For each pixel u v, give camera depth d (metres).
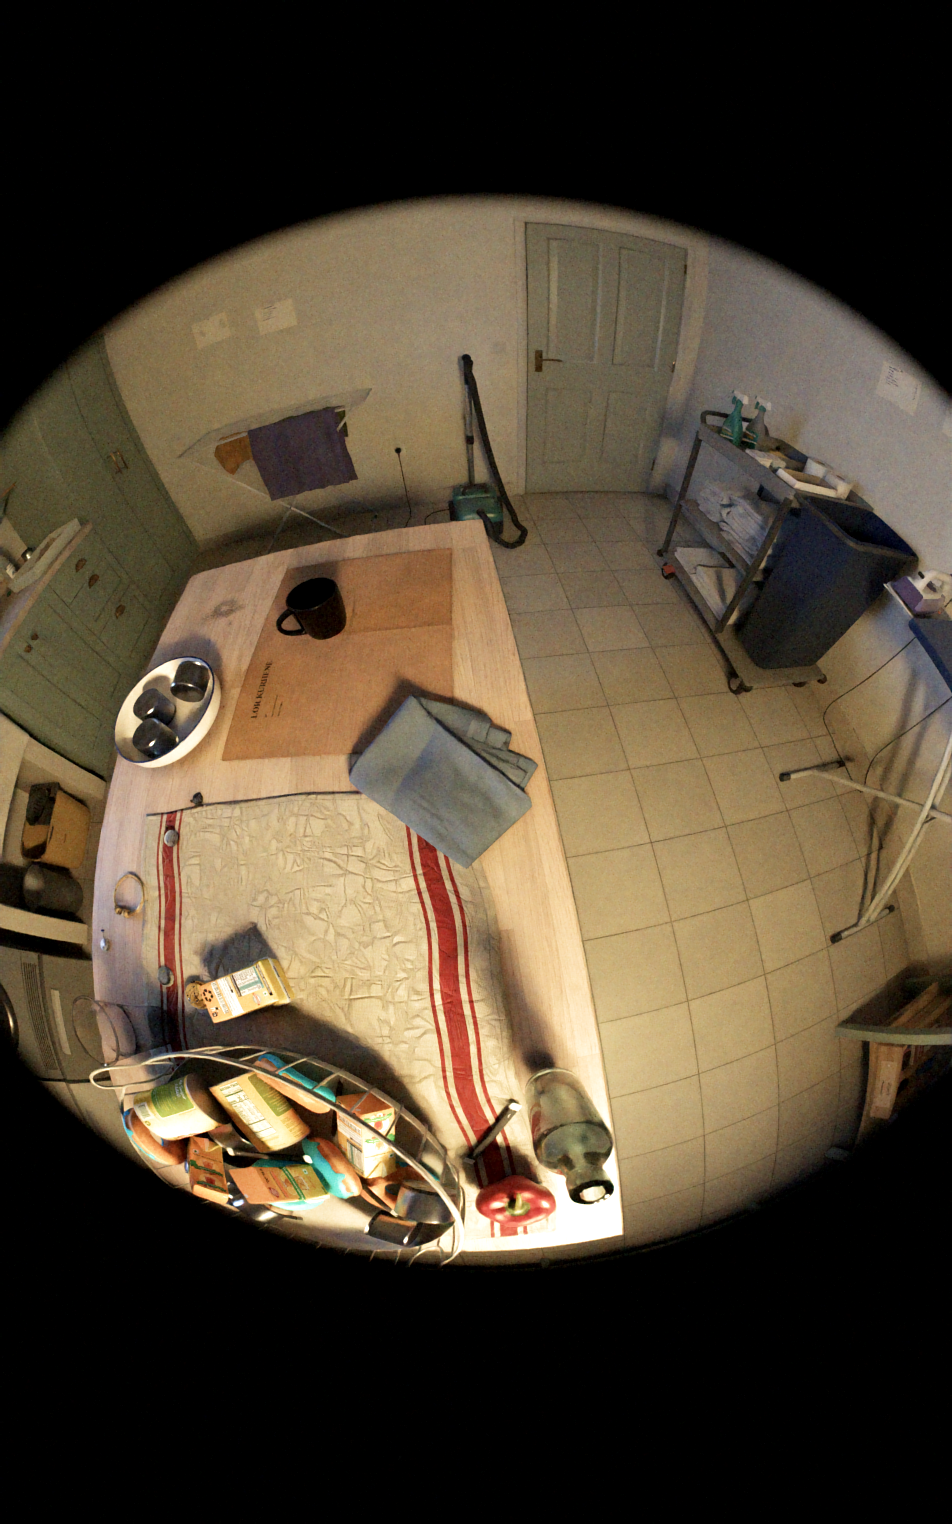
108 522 1.421
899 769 1.141
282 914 0.434
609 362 1.627
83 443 1.027
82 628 1.327
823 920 1.105
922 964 0.854
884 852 1.198
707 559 1.781
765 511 1.231
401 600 0.693
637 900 1.219
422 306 1.244
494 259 0.984
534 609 1.889
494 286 1.160
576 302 1.260
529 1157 0.274
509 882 0.454
